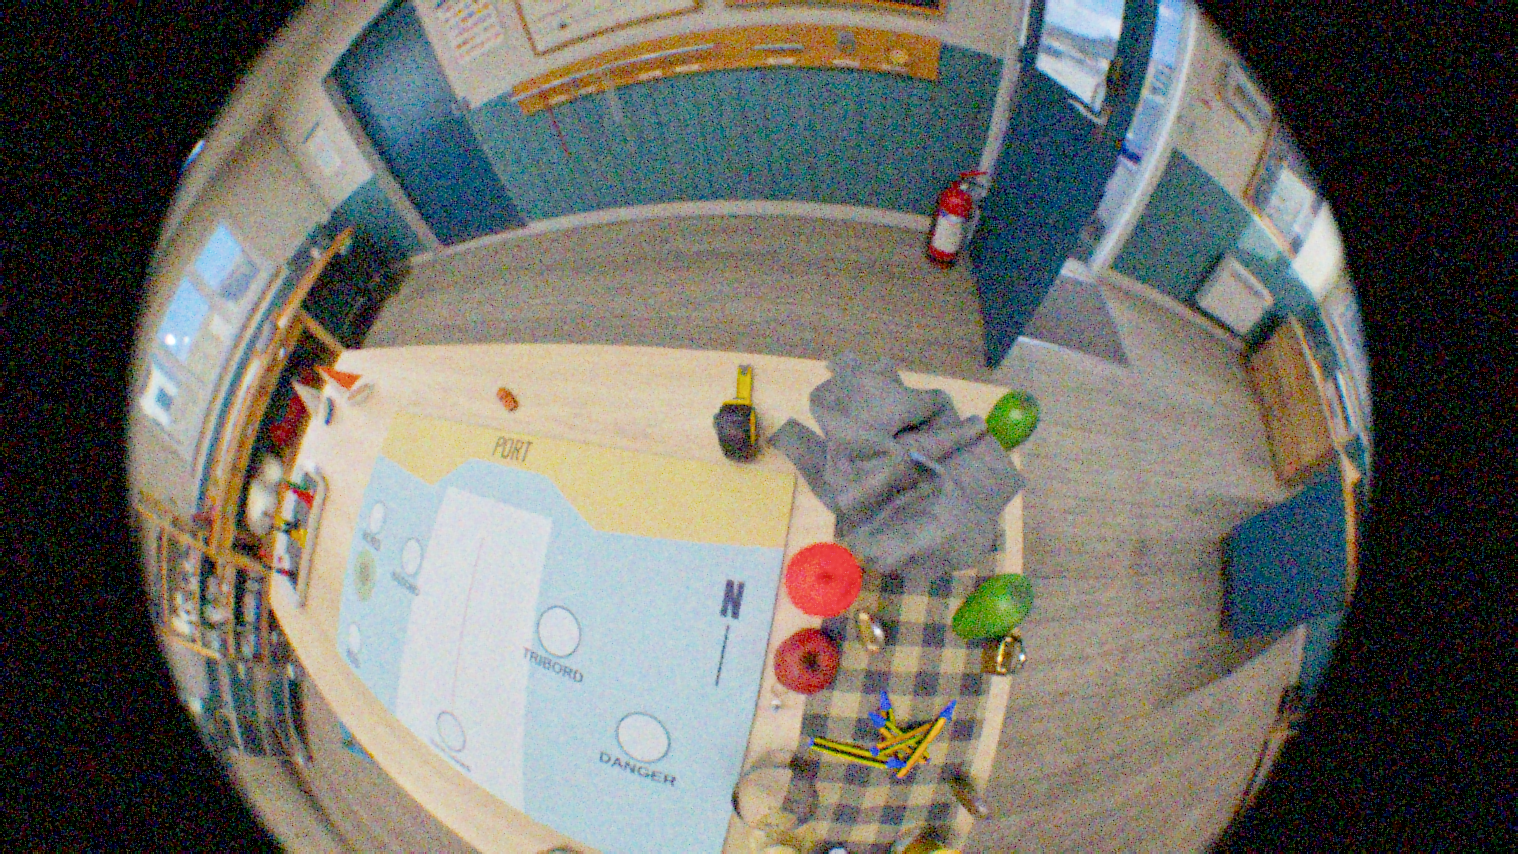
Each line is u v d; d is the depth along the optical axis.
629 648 0.391
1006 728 0.798
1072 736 0.714
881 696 0.339
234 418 0.858
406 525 0.485
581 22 0.829
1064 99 0.534
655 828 0.288
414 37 0.647
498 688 0.372
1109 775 0.572
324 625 0.414
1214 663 0.572
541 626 0.407
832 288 1.546
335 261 1.664
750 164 1.542
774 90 1.165
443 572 0.446
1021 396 0.388
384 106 1.006
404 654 0.391
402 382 0.640
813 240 1.692
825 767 0.317
